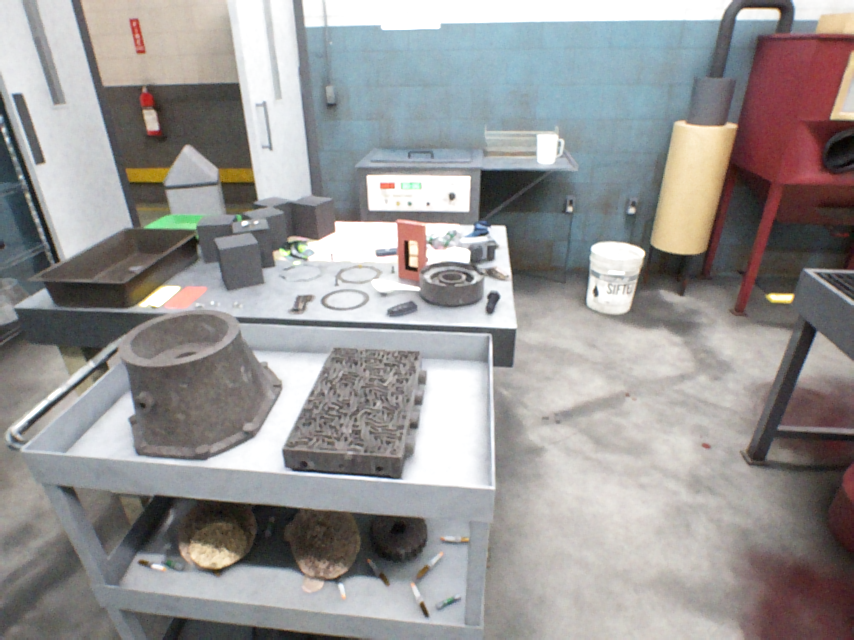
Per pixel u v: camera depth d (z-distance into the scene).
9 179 3.198
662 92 3.145
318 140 3.528
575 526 1.776
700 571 1.610
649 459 2.054
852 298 1.532
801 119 2.576
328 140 3.520
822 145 2.620
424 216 3.114
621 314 3.154
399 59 3.229
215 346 0.931
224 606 0.984
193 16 4.724
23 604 1.543
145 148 5.382
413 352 1.119
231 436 0.946
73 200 3.355
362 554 1.144
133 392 0.922
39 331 1.353
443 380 1.120
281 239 1.628
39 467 0.852
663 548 1.689
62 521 0.923
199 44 4.835
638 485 1.935
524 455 2.090
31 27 3.292
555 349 2.807
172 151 5.365
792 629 1.436
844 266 3.485
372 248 1.651
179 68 4.959
